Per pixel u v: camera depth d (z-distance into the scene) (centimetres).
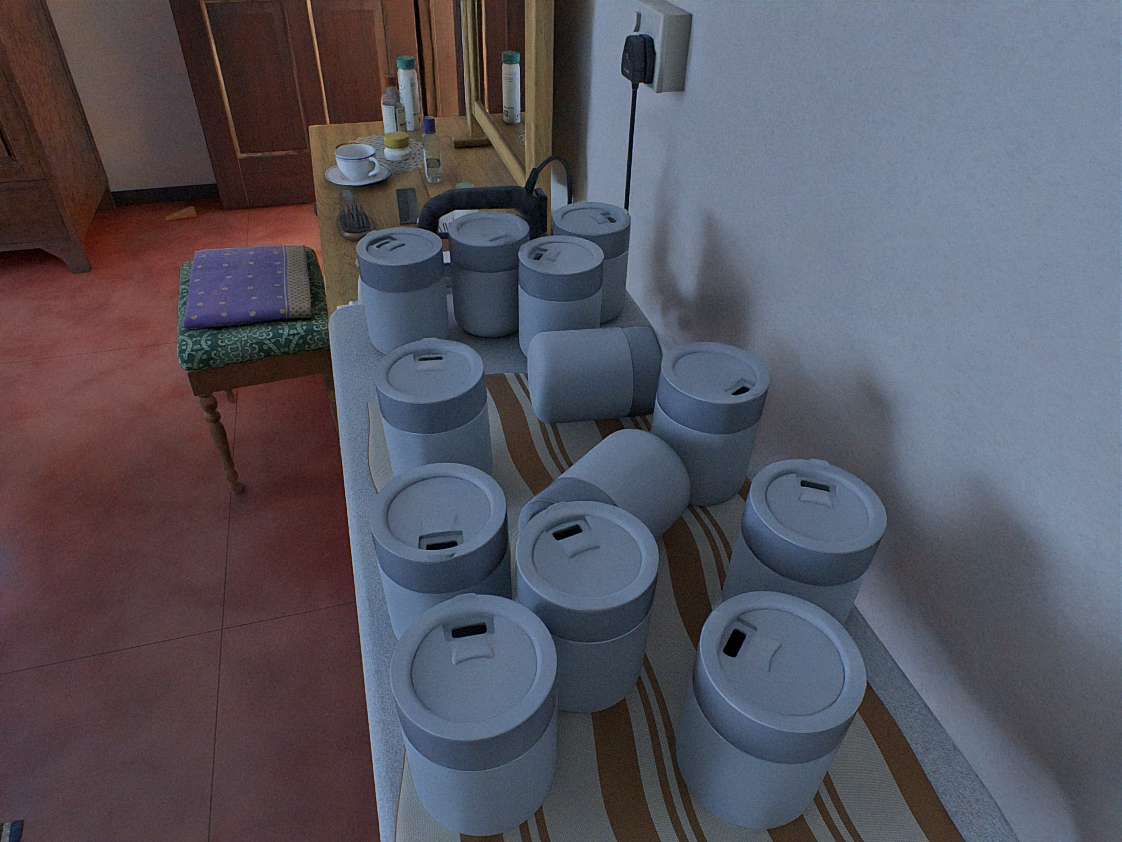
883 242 63.2
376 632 57.4
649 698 53.5
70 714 146.1
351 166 162.4
